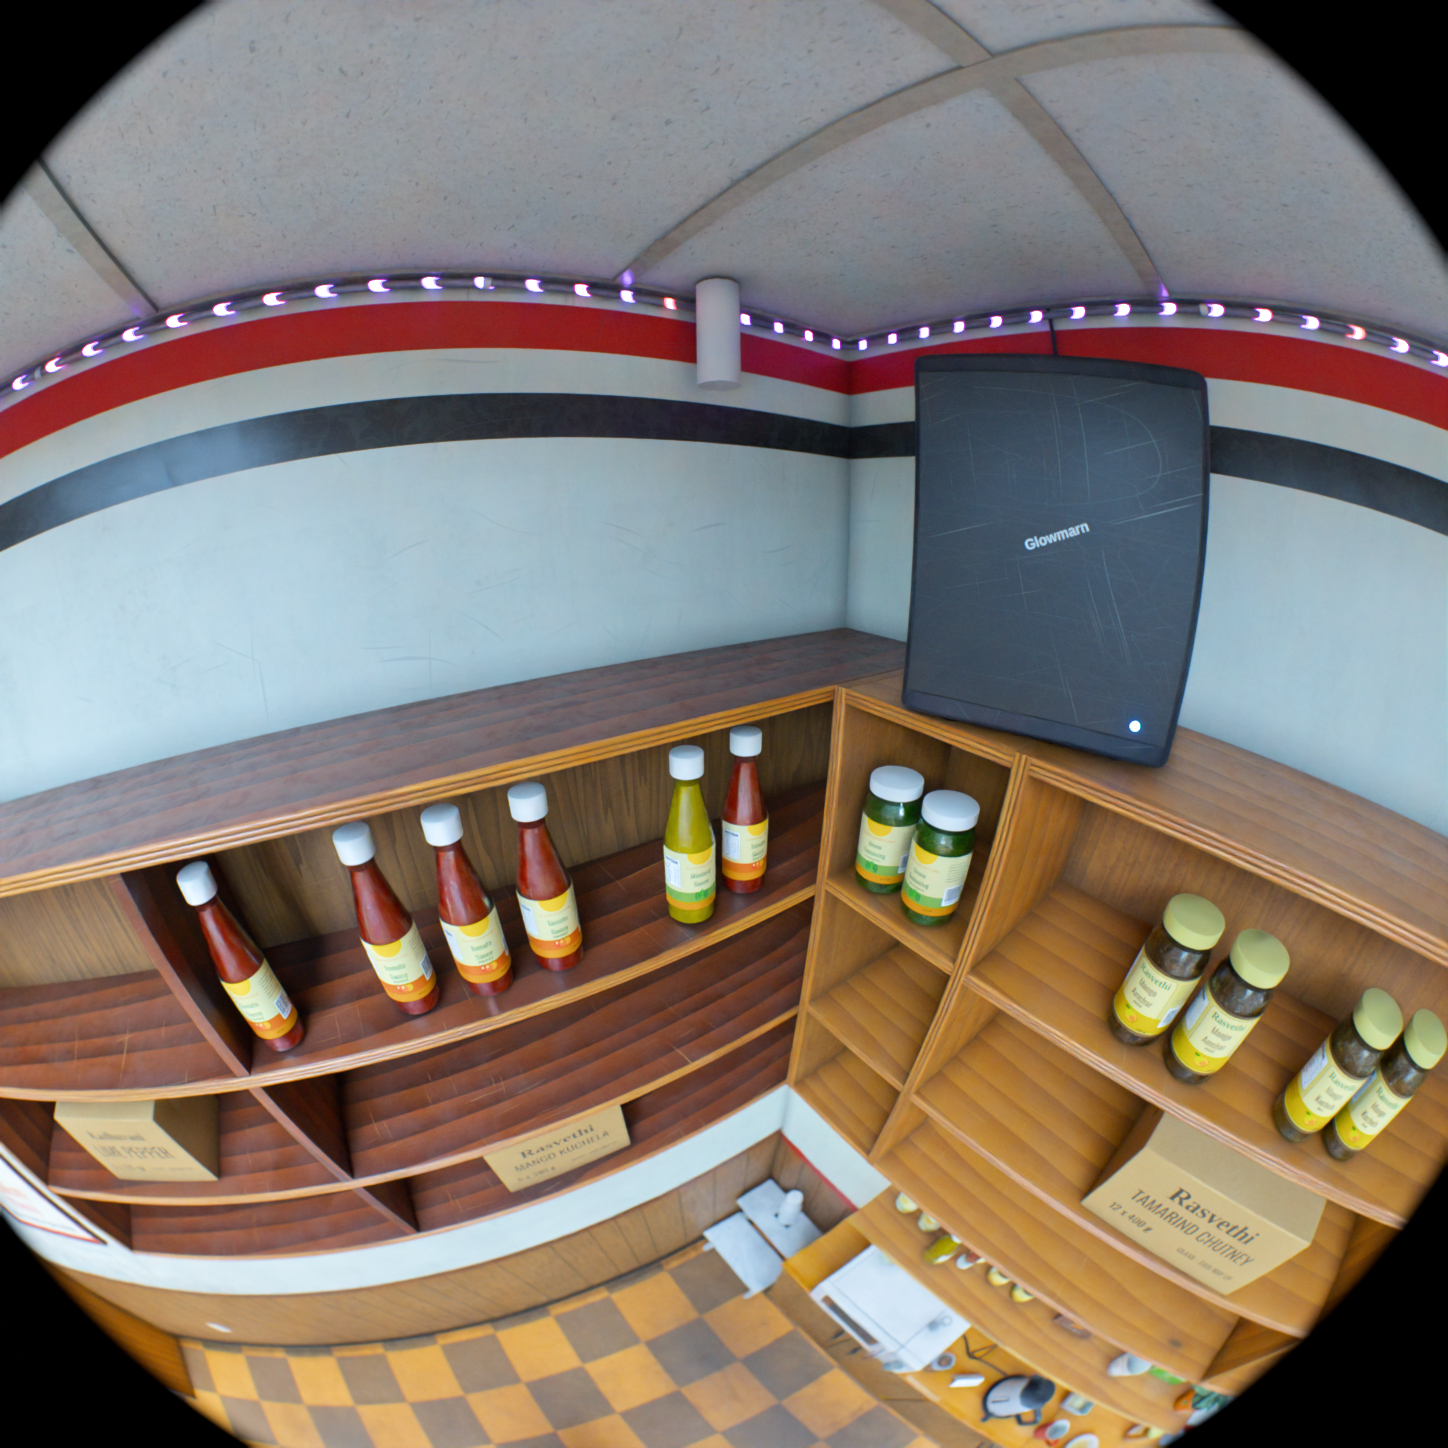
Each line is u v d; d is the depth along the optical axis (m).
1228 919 0.440
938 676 0.504
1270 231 0.137
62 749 0.328
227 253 0.241
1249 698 0.416
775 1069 0.960
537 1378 0.927
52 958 0.306
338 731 0.516
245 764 0.427
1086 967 0.505
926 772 0.799
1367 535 0.239
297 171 0.183
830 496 0.879
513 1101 0.643
